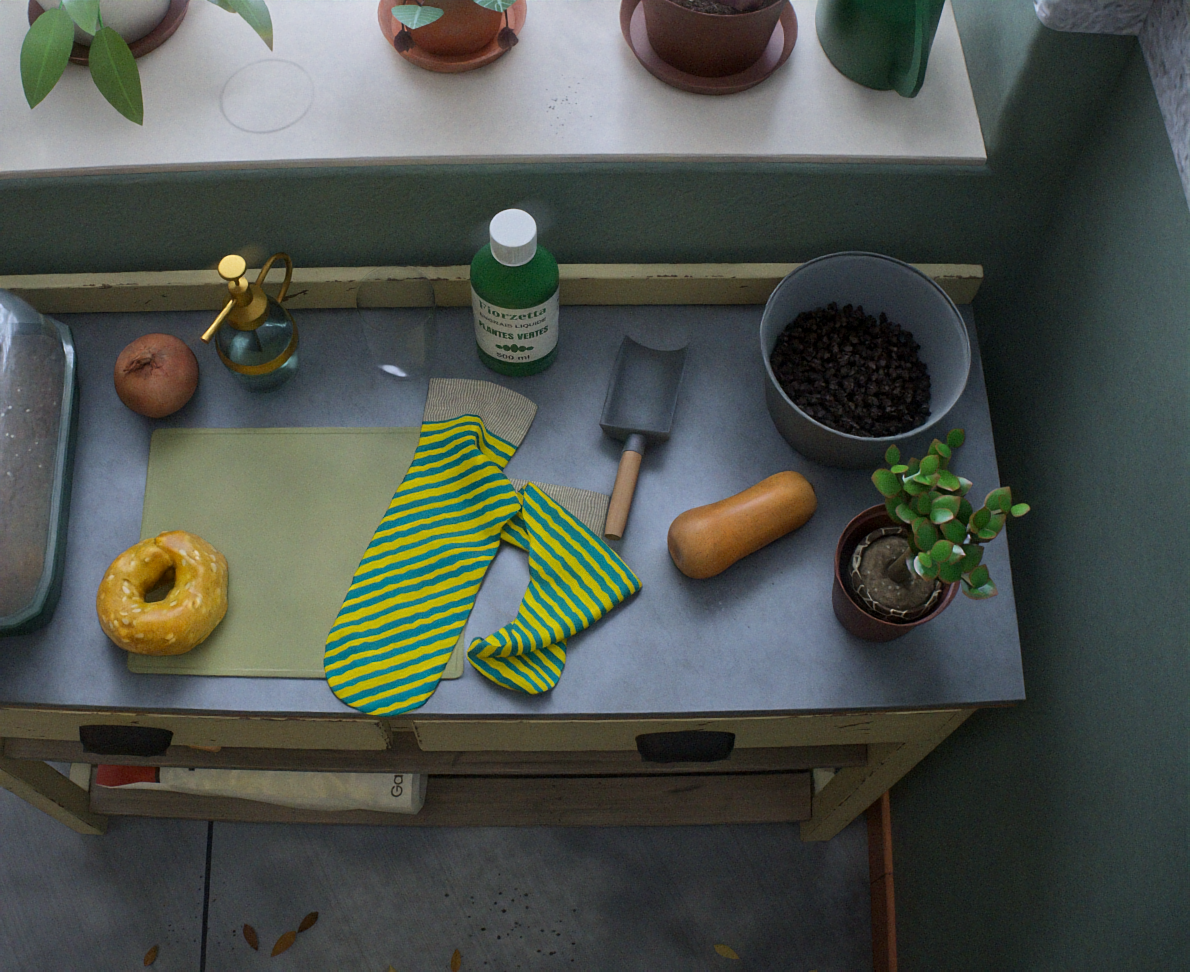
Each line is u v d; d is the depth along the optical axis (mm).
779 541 1221
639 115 1192
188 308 1353
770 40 1217
